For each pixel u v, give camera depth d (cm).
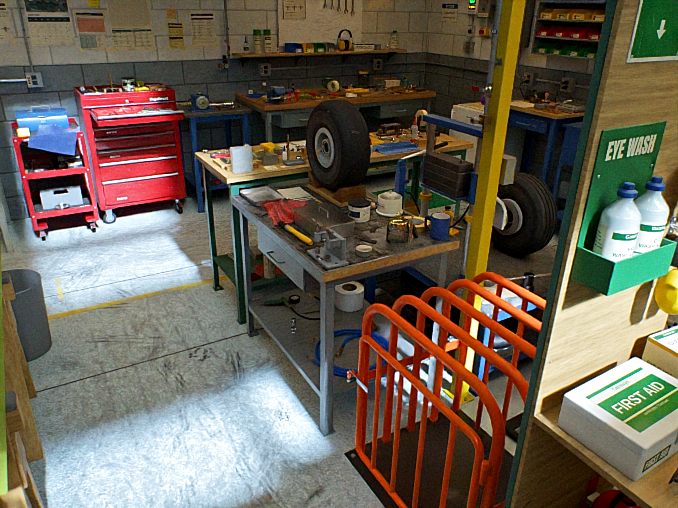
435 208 488.6
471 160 485.8
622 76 91.2
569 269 104.9
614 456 105.7
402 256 210.5
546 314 110.7
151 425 234.4
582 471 144.2
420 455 173.6
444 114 580.9
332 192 268.8
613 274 97.4
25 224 437.7
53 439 226.0
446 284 261.4
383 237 223.8
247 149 319.7
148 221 448.2
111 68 439.7
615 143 96.5
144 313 317.4
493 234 296.0
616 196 103.0
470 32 519.2
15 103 415.4
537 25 438.1
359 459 218.2
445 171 246.6
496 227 290.3
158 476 209.4
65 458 216.8
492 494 151.9
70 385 257.5
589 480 148.8
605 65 89.2
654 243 102.7
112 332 298.9
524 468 126.6
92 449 221.4
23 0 393.9
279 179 287.0
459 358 233.9
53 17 406.8
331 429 231.4
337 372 235.8
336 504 199.2
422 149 326.4
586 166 96.0
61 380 260.8
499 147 203.3
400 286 313.4
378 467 214.6
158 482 206.8
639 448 100.6
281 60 509.1
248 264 284.5
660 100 99.3
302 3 495.0
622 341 127.6
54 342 289.3
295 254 211.2
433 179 255.1
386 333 266.8
